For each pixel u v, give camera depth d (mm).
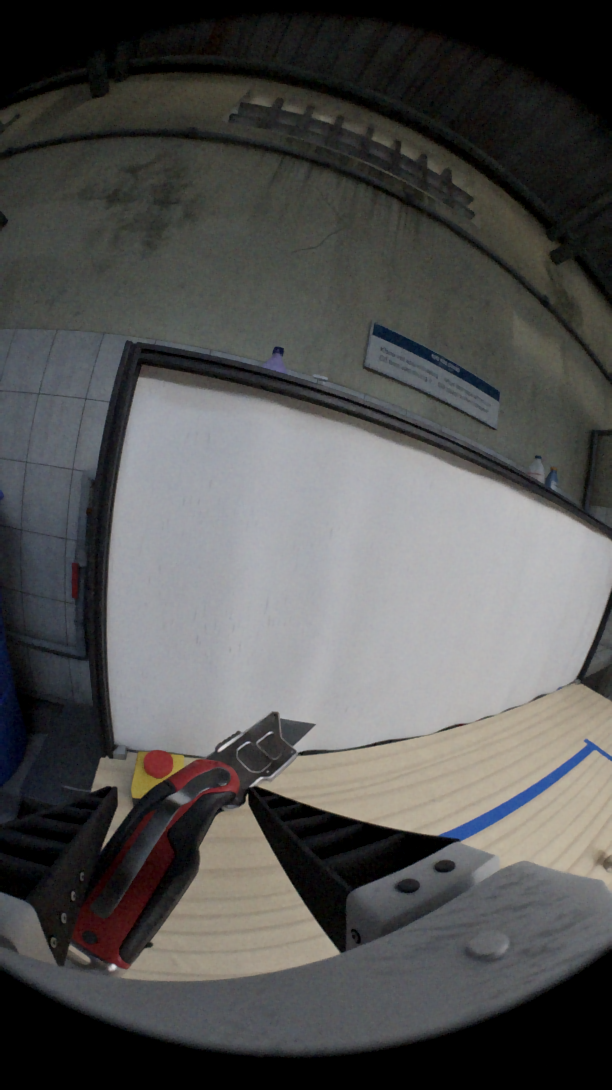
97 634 301
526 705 639
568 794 307
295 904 184
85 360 782
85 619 915
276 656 398
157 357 266
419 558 428
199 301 843
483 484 439
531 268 1152
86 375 795
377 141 871
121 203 653
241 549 351
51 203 551
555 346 1287
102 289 742
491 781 384
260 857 245
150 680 358
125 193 641
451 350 1108
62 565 886
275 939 136
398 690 481
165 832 70
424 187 938
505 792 351
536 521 499
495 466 407
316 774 404
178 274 800
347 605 414
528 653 586
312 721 443
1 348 672
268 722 143
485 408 1189
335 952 121
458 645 490
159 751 313
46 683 930
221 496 336
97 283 730
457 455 400
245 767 113
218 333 885
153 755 304
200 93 479
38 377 745
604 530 579
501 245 1073
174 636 355
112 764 325
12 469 778
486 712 591
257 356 934
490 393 1184
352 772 416
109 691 340
